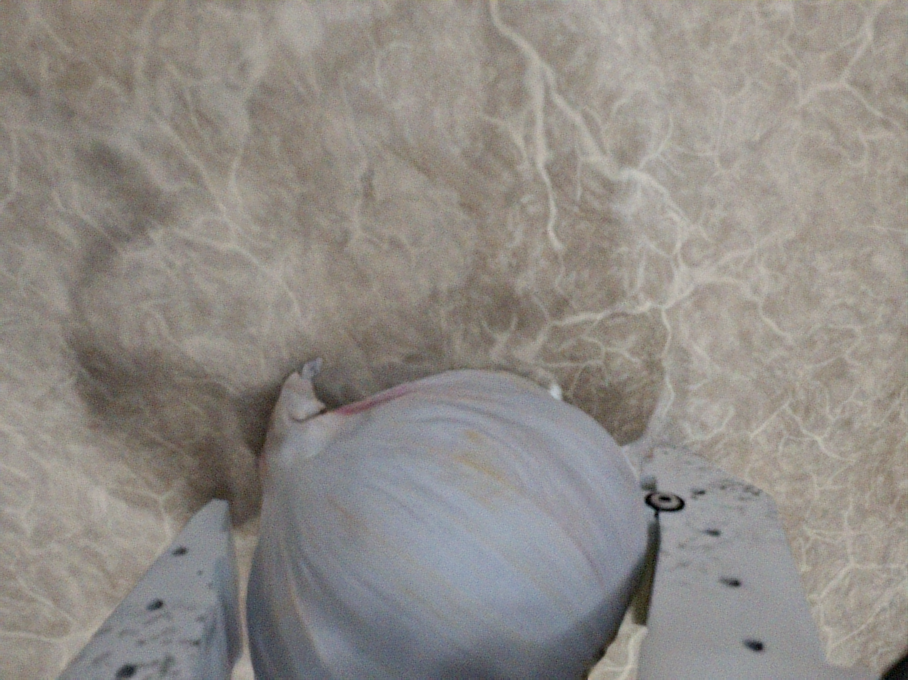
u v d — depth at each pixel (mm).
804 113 114
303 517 83
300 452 91
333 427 93
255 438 113
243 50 95
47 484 109
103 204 97
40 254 98
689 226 117
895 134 119
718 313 123
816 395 134
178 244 101
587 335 119
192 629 79
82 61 91
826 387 134
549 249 113
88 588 116
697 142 112
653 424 128
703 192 115
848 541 148
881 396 137
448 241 109
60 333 102
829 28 110
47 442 107
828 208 121
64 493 110
